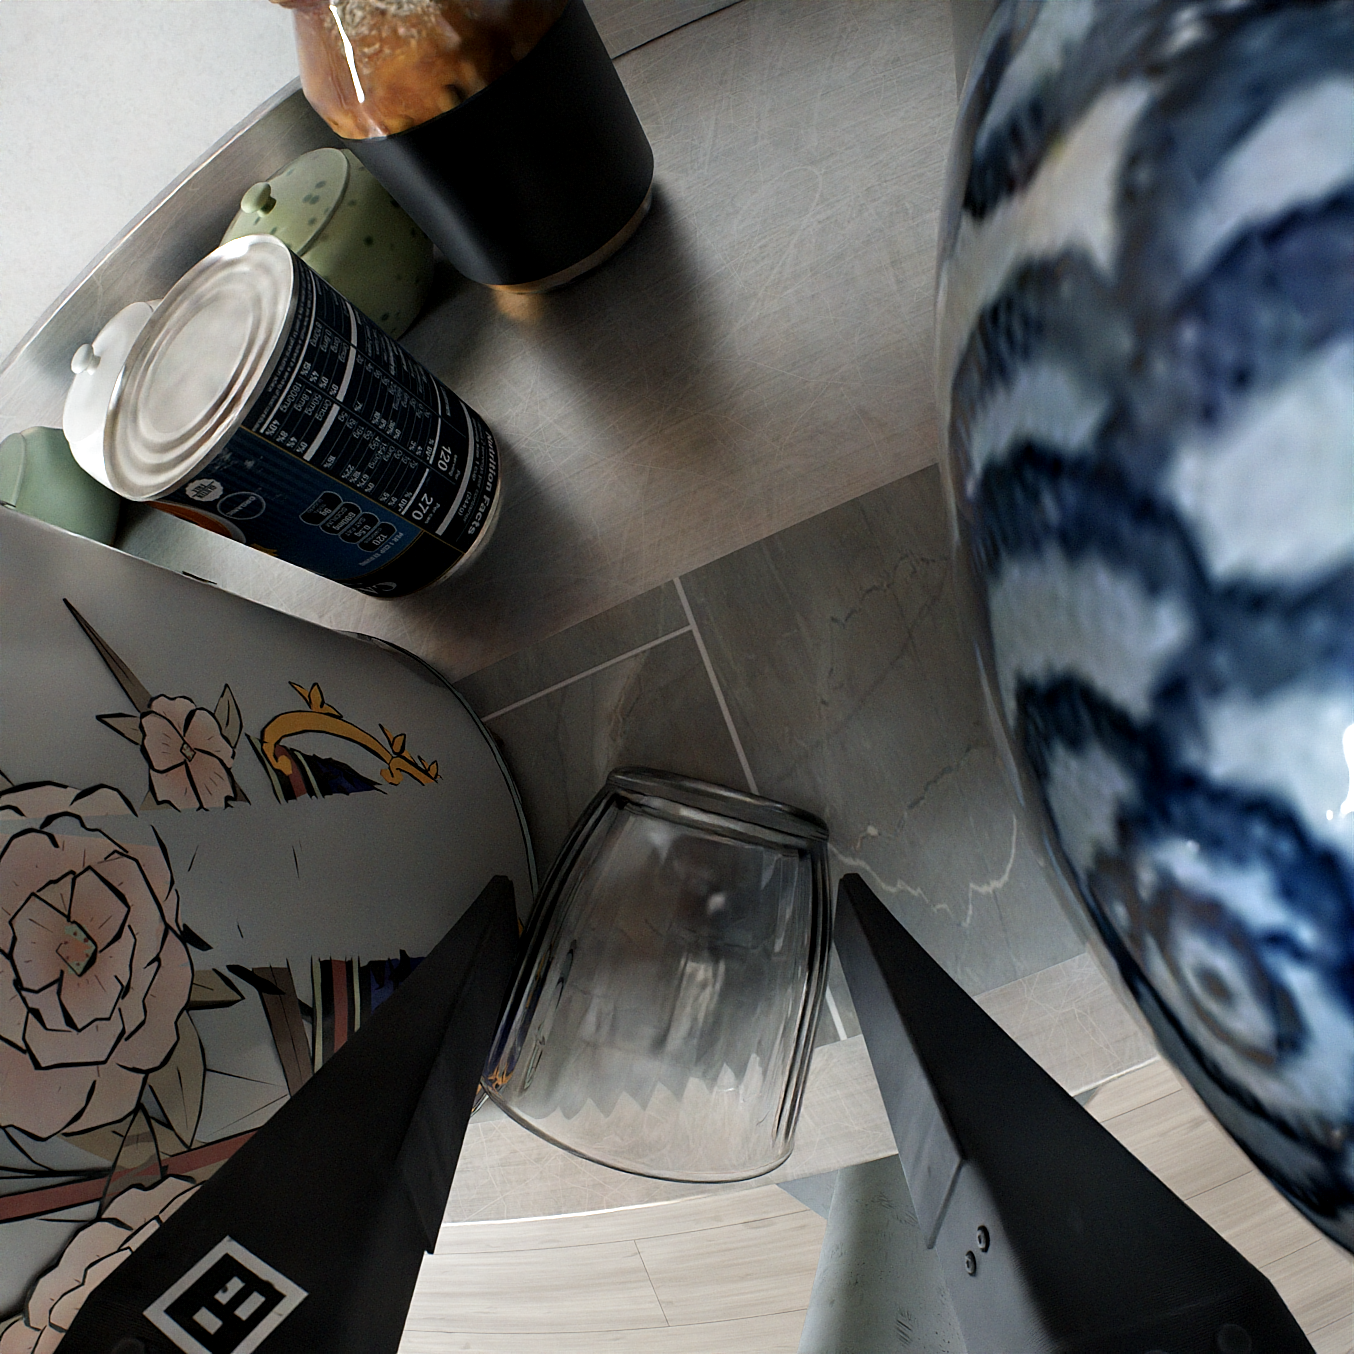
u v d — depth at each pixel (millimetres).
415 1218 85
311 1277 62
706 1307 978
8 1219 59
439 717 211
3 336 299
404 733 184
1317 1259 690
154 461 169
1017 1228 69
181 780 107
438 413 224
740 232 252
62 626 98
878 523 214
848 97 249
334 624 278
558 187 217
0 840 72
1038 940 180
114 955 84
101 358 261
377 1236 72
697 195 261
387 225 244
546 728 236
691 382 246
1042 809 56
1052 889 75
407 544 234
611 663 233
